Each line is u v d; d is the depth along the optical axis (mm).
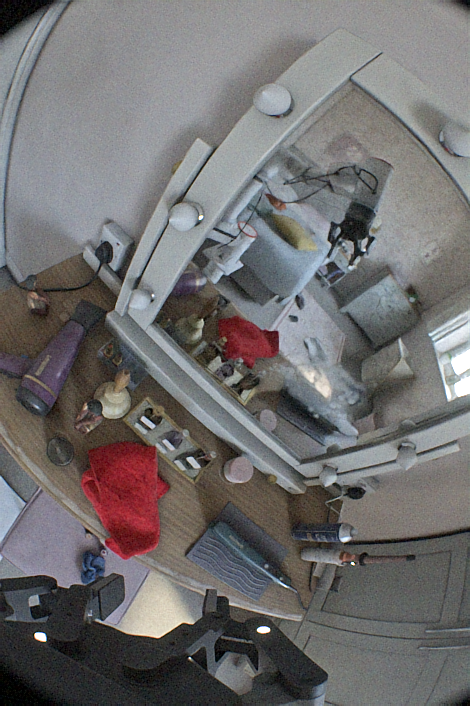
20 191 558
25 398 295
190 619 730
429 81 132
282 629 775
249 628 59
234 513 504
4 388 316
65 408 393
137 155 366
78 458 368
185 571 369
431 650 255
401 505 686
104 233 472
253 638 53
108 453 396
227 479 545
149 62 218
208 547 426
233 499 526
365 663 364
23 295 405
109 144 363
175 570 360
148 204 430
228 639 57
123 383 372
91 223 517
